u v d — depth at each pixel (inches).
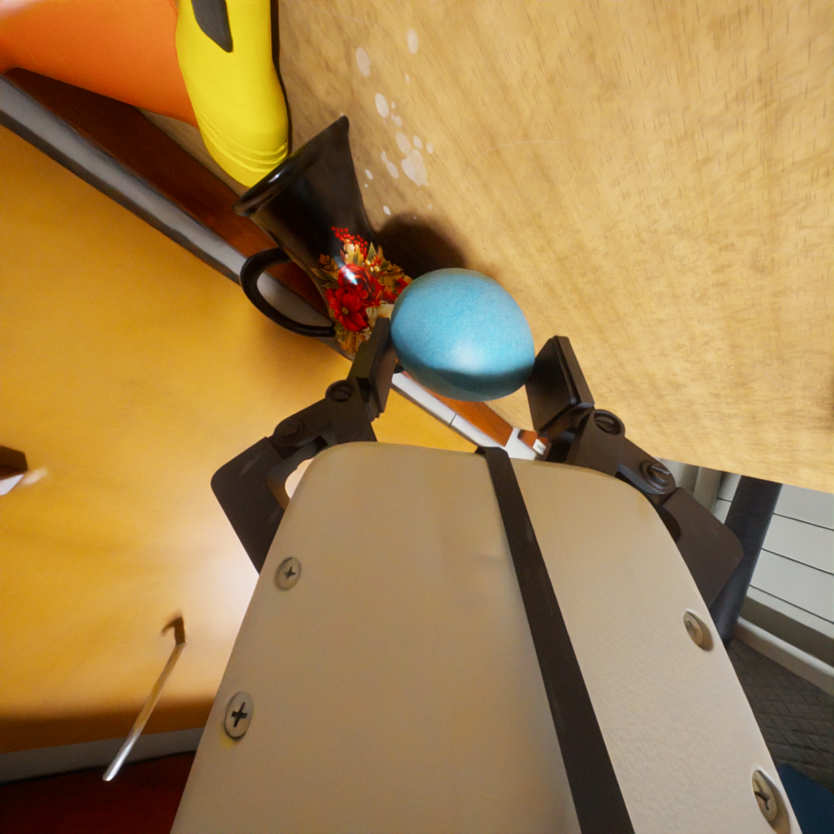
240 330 9.37
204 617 9.52
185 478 8.89
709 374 5.58
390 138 4.56
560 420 3.42
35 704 7.51
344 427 2.73
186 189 8.19
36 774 7.99
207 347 8.91
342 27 3.54
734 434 6.91
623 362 6.62
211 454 9.22
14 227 6.64
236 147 4.72
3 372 6.74
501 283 6.33
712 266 3.82
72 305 7.26
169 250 8.21
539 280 5.66
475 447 16.44
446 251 6.31
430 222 5.77
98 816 7.89
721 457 8.21
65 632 7.71
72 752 8.37
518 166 3.94
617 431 2.95
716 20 2.23
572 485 2.18
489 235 5.29
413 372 3.75
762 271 3.58
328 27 3.62
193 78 3.90
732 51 2.31
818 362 4.25
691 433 7.87
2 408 6.78
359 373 3.11
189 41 3.59
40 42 4.16
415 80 3.65
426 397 14.72
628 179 3.43
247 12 3.20
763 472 7.77
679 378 6.12
